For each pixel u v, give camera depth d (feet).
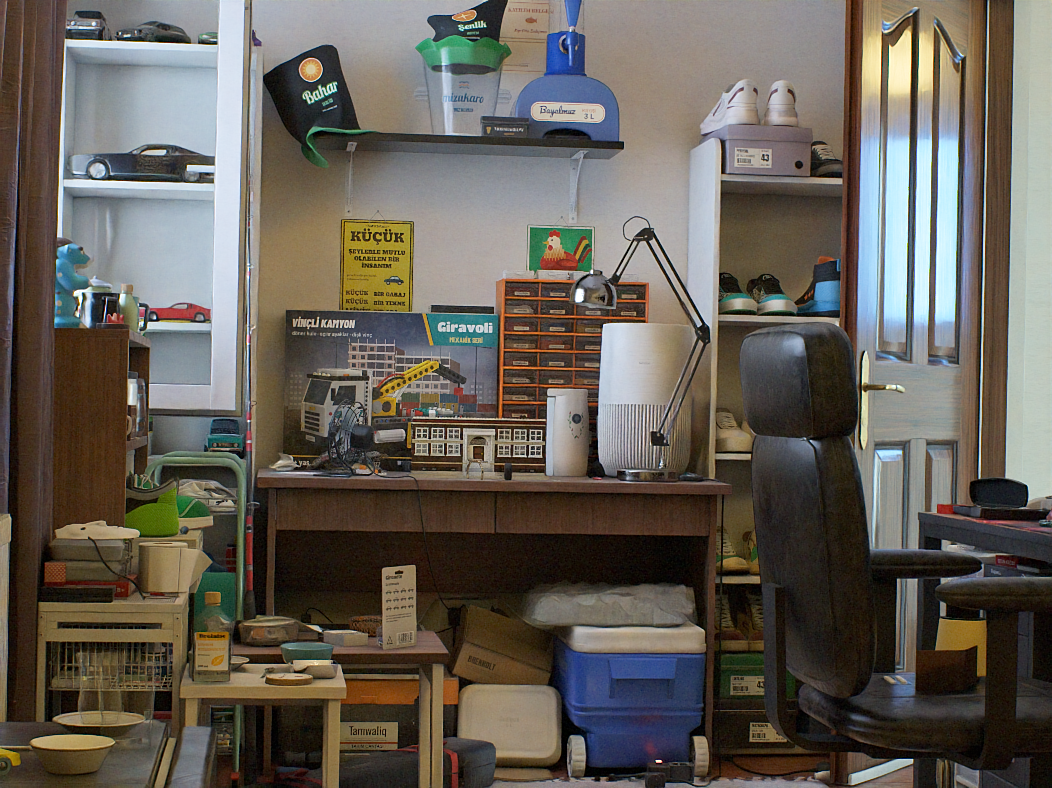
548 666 17.497
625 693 16.756
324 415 18.230
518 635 17.953
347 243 18.669
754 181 17.995
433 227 18.777
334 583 18.506
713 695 18.133
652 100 19.018
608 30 18.968
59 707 14.132
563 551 18.755
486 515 16.836
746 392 11.492
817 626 10.590
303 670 12.684
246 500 16.279
